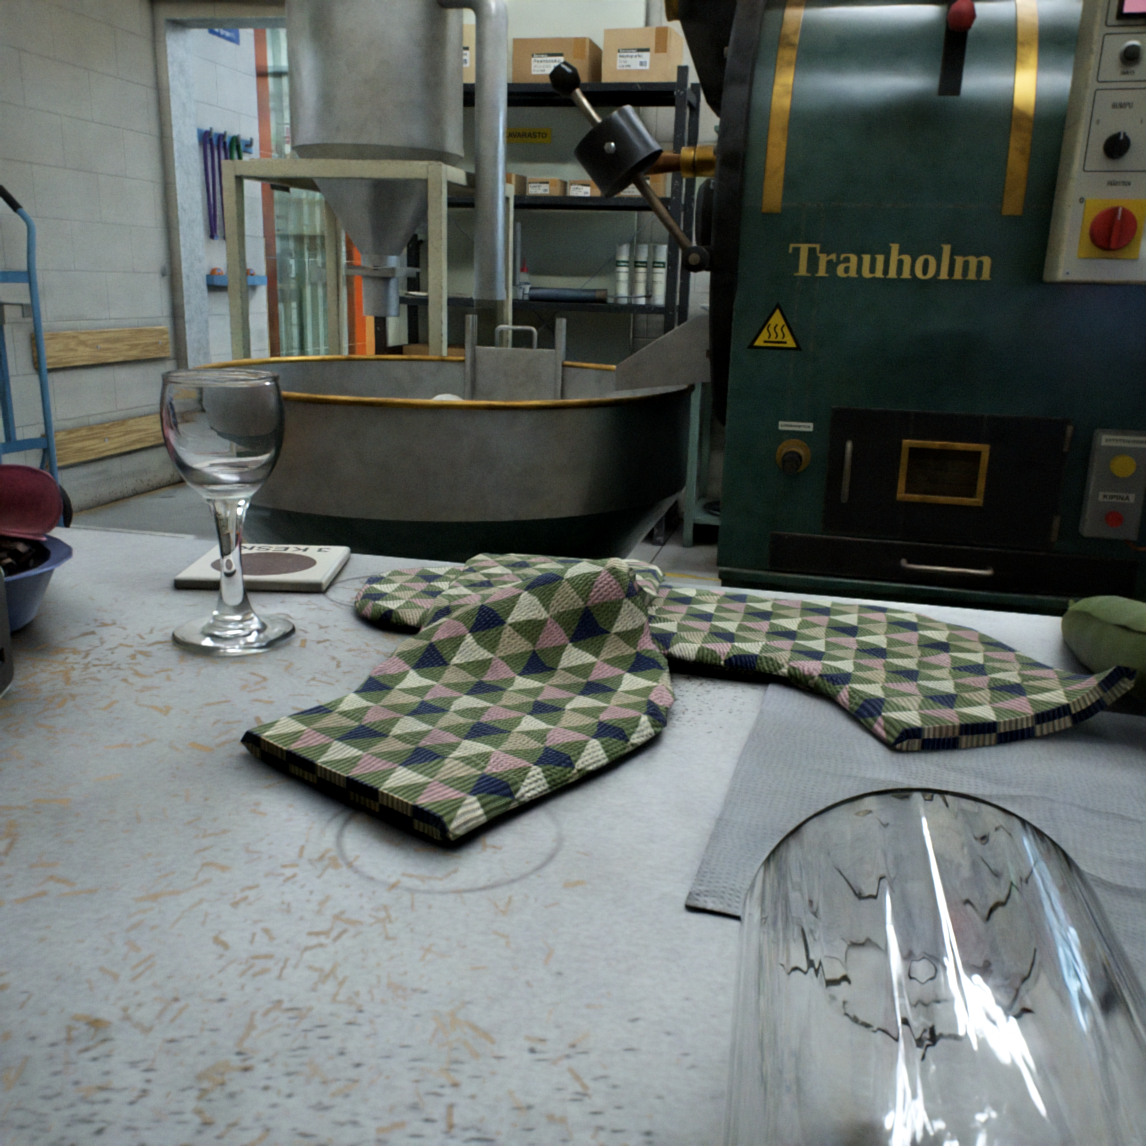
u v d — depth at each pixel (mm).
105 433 4923
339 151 2808
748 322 1659
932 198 1563
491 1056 226
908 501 1659
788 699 417
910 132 1562
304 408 1716
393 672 404
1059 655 484
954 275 1579
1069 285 1549
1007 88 1544
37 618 491
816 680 421
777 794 340
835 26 1645
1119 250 1394
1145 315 1537
